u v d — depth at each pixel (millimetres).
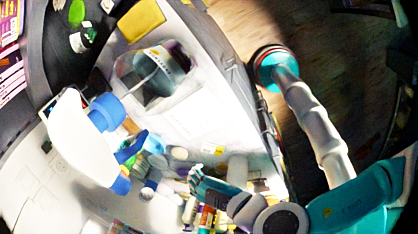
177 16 216
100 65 313
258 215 110
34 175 183
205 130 342
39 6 55
